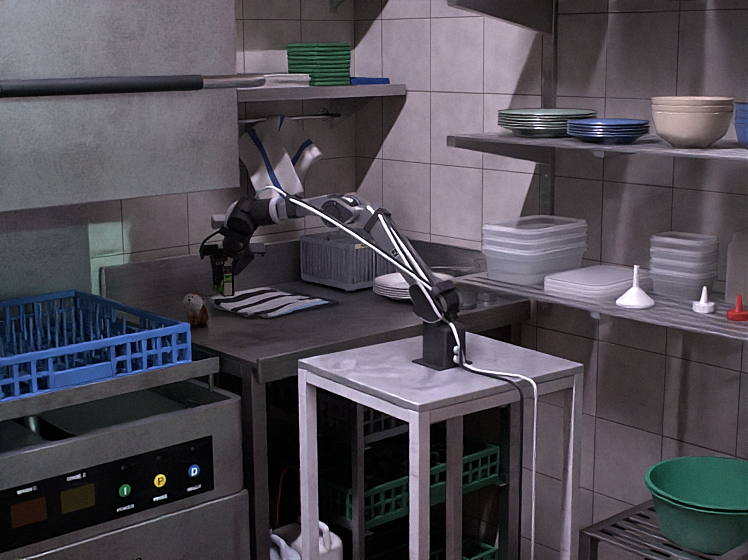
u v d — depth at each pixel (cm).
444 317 235.6
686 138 231.0
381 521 289.7
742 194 256.5
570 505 241.4
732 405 265.4
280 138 319.1
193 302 281.5
